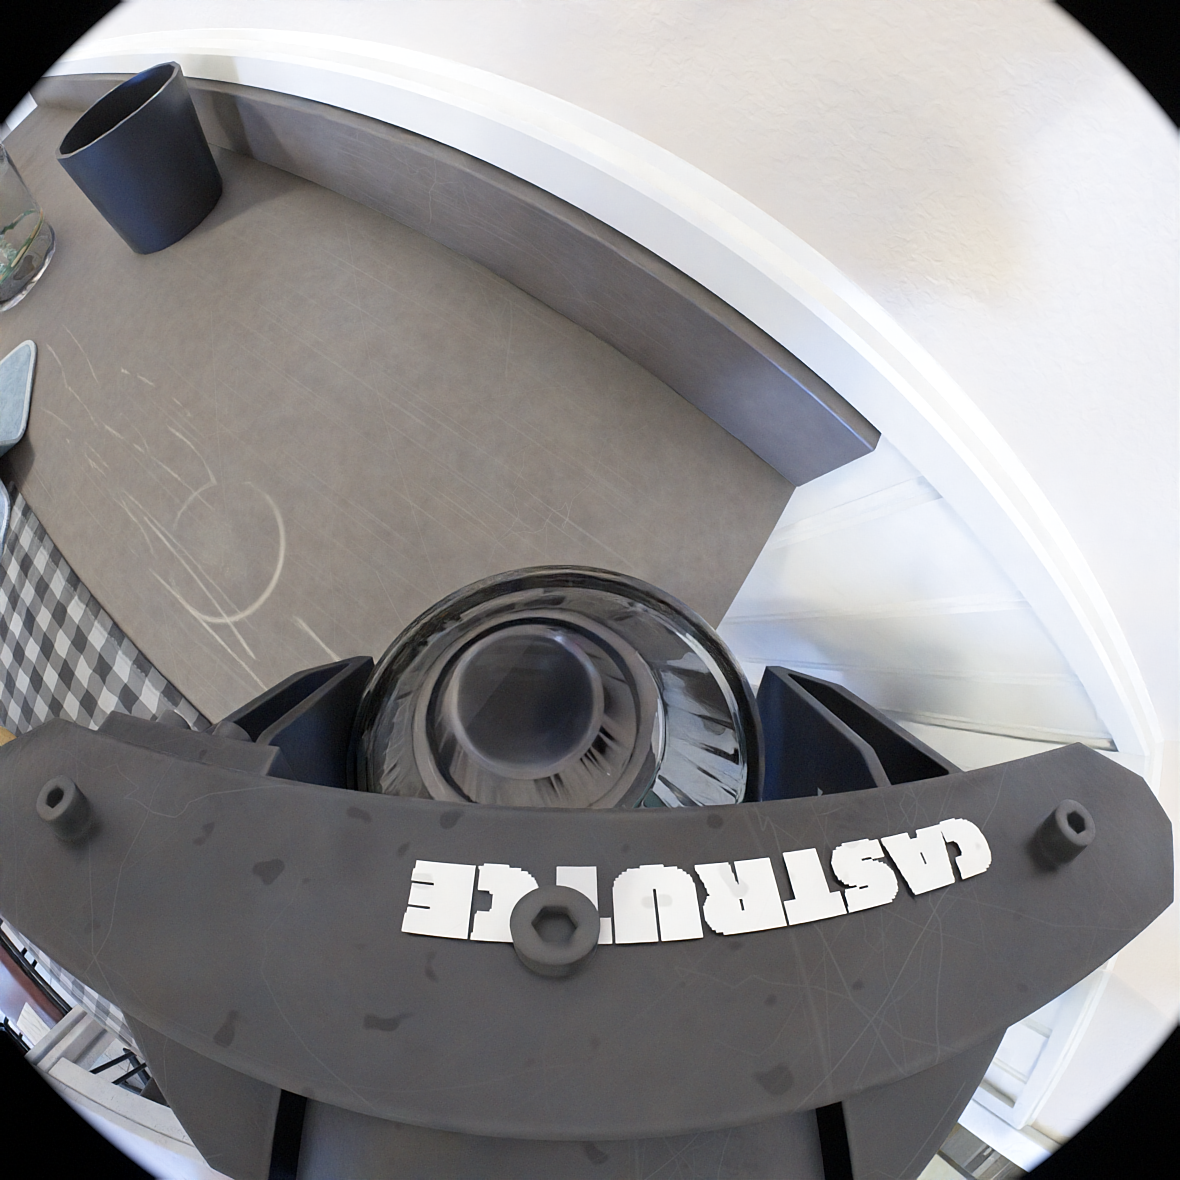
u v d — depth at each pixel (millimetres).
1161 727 170
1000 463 153
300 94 146
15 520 155
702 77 99
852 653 413
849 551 283
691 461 226
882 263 126
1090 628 163
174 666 174
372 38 117
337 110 152
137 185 133
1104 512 129
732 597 223
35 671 153
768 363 175
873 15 54
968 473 158
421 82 128
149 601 174
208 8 88
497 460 210
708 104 108
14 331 157
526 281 212
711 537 224
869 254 126
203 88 139
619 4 83
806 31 69
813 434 193
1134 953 143
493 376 214
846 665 452
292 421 195
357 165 179
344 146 168
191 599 179
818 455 203
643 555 217
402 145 157
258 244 198
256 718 76
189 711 172
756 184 128
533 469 213
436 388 208
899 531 234
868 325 146
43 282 163
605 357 224
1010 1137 146
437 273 214
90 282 174
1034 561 164
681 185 139
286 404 195
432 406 207
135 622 172
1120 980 144
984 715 334
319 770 72
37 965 615
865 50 65
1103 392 98
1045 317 97
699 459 227
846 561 295
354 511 197
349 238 208
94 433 172
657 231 155
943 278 115
